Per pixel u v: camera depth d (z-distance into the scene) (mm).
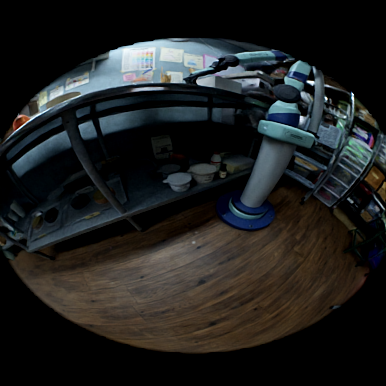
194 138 1256
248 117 798
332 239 578
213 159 749
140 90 167
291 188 1163
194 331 178
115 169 914
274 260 568
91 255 559
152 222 835
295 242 649
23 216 377
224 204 920
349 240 489
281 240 683
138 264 571
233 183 1209
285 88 171
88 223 478
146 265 572
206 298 405
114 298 333
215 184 747
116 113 588
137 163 991
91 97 114
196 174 677
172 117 925
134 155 1066
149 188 703
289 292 339
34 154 368
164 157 1030
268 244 672
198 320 264
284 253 596
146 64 272
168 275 529
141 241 706
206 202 998
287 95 198
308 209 898
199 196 1055
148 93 221
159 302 369
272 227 780
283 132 318
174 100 539
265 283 445
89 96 108
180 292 439
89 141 695
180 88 204
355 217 689
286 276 451
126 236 727
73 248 563
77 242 616
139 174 835
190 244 705
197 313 313
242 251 651
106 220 506
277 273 486
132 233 751
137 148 1024
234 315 279
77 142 215
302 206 934
